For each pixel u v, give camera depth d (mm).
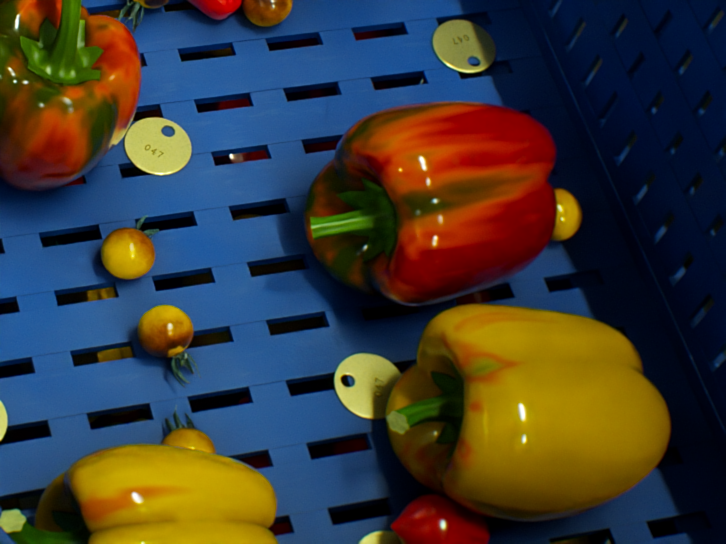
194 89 961
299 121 959
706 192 877
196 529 764
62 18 852
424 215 845
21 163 870
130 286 896
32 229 904
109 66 866
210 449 835
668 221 1455
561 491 803
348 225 866
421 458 839
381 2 1007
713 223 877
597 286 933
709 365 893
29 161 867
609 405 805
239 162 1027
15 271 891
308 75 975
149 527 759
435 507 827
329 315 903
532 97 988
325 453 945
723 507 879
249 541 772
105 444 851
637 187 932
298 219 929
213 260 909
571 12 971
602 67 949
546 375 803
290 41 1100
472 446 795
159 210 920
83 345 876
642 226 932
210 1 969
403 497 859
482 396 798
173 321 862
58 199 915
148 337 862
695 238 890
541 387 799
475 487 800
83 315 884
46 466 842
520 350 811
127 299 892
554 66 994
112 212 916
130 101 872
